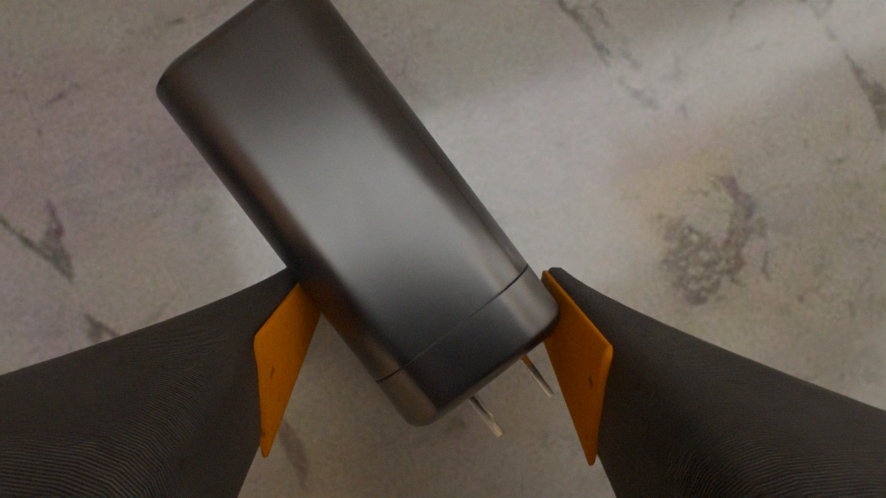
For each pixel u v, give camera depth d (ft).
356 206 0.274
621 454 0.220
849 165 0.432
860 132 0.432
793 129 0.430
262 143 0.271
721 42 0.426
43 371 0.180
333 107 0.273
